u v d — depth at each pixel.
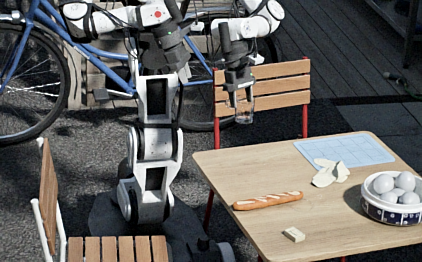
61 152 5.024
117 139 5.182
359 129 5.432
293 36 6.630
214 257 3.903
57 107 5.001
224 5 5.398
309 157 3.496
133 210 3.988
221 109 3.981
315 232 3.066
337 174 3.367
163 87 3.764
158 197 3.964
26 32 4.682
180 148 3.812
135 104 5.567
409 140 5.342
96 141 5.150
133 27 3.285
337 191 3.299
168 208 4.020
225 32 3.272
